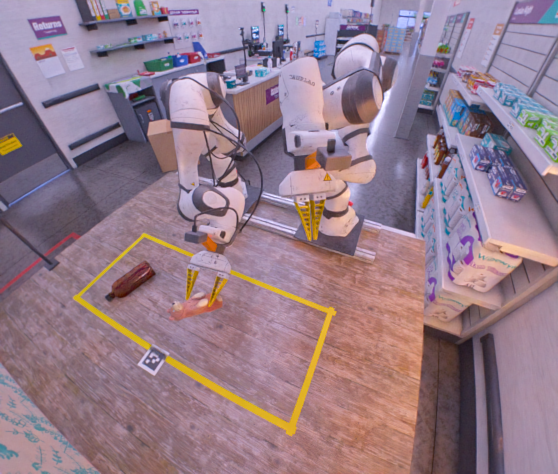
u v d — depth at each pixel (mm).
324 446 579
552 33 1103
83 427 590
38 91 2438
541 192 1012
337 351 760
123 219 1243
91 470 504
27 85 2316
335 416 629
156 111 3638
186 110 602
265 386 688
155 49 3656
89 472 491
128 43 3213
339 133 843
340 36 7367
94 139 3274
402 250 1068
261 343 782
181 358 744
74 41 2583
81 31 2607
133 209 1303
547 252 794
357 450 570
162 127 2755
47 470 405
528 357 853
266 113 3240
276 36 6787
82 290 922
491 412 906
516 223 911
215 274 984
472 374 1175
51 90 2561
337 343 779
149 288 934
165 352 757
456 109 1852
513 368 912
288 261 1031
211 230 619
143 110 3422
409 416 620
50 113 2640
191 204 630
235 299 901
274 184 2723
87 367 710
